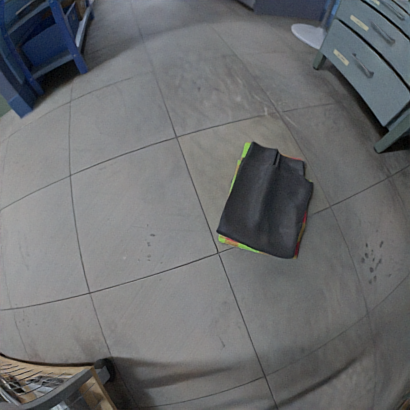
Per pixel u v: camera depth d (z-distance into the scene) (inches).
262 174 23.46
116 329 18.66
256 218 21.68
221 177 24.30
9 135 26.48
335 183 24.54
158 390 16.54
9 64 17.95
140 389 16.43
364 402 13.83
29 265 20.10
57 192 23.26
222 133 26.28
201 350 18.35
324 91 30.14
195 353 18.23
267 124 27.02
